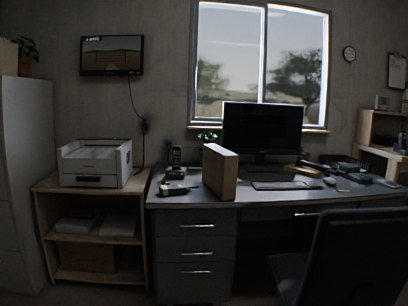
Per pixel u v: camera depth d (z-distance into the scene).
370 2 1.767
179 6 1.656
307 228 1.798
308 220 1.791
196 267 1.226
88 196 1.851
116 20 1.631
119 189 1.379
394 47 1.864
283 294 0.933
